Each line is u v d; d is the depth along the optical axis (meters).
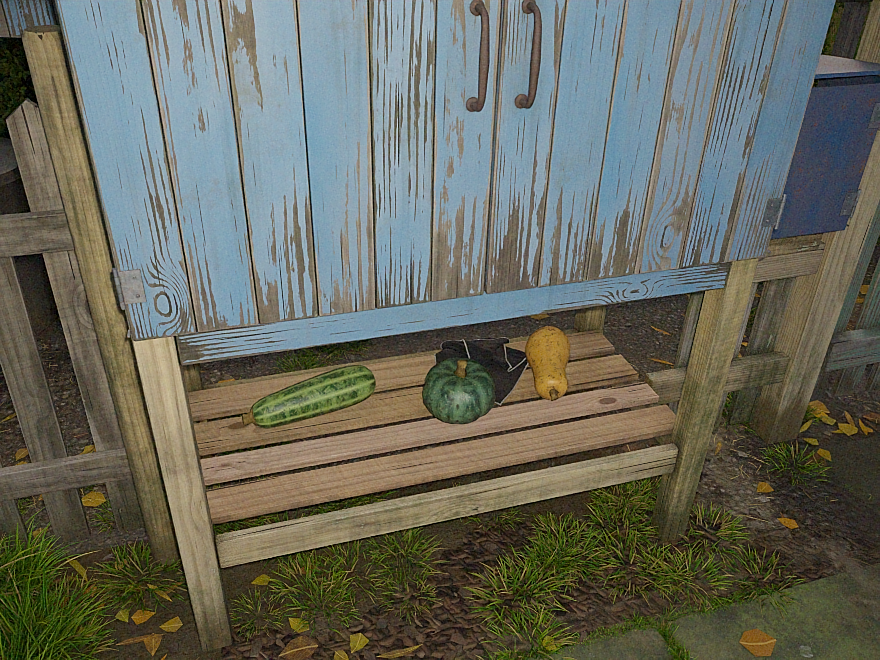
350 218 1.112
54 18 1.405
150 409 1.197
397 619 1.586
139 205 1.013
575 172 1.184
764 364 1.940
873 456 2.056
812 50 1.197
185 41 0.929
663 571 1.708
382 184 1.100
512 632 1.568
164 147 0.986
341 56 0.992
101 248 1.287
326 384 1.660
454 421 1.649
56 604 1.553
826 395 2.291
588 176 1.195
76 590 1.627
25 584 1.557
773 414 2.052
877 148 1.664
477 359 1.864
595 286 1.336
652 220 1.275
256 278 1.117
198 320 1.124
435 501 1.517
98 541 1.751
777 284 1.861
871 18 1.588
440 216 1.154
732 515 1.859
